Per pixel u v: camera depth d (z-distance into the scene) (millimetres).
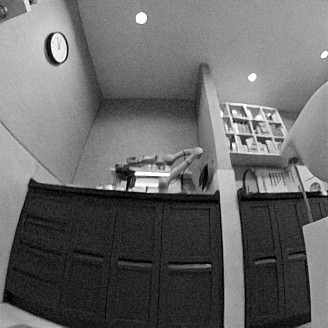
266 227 925
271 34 1492
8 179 857
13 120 883
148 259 858
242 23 1452
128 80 2191
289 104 2325
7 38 669
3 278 683
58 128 1433
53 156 1384
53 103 1311
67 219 953
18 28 725
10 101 831
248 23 1439
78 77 1670
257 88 2169
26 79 938
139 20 1502
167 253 878
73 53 1476
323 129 435
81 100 1816
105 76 2124
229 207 1012
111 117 2247
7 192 843
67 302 693
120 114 2277
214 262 850
